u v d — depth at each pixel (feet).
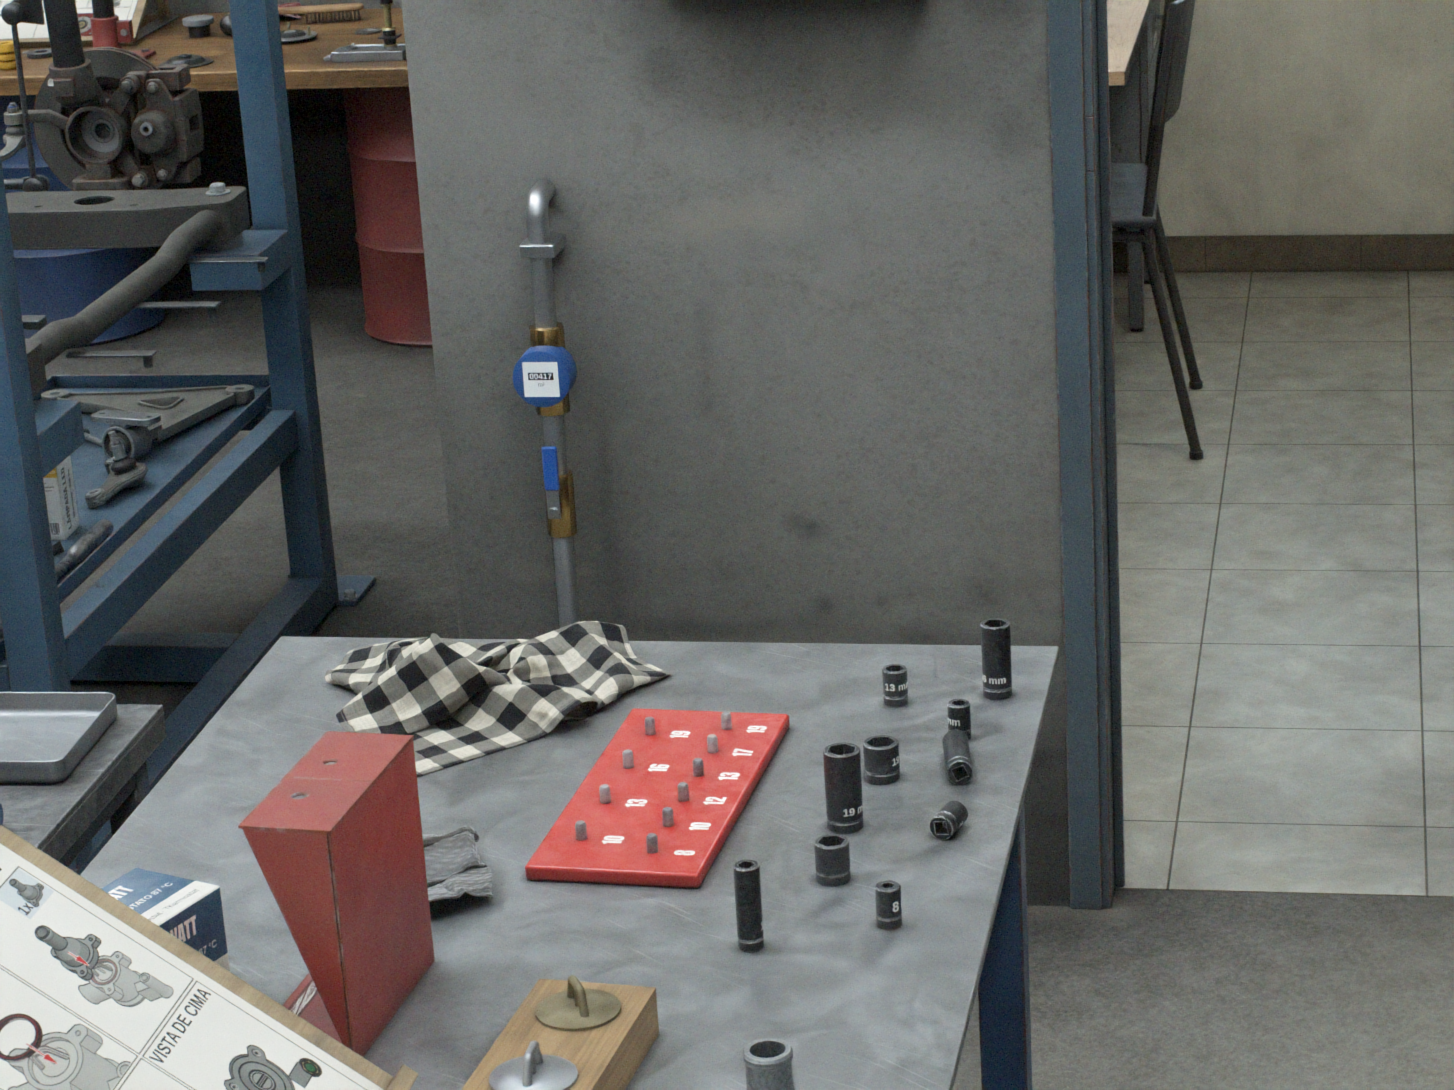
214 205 16.521
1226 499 18.748
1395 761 15.172
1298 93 22.834
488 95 13.194
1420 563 17.595
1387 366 20.993
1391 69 22.662
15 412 13.634
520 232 13.367
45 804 8.780
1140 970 13.363
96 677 16.982
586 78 13.097
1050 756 13.731
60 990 6.512
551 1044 6.834
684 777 8.278
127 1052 6.470
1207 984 13.215
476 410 13.666
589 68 13.081
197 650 16.823
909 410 13.327
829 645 9.183
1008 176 12.925
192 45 22.726
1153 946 13.557
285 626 17.044
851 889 7.705
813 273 13.204
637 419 13.552
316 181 24.354
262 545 18.951
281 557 18.735
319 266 24.579
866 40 12.842
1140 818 14.745
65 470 15.545
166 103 17.551
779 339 13.324
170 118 17.575
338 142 24.221
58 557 15.321
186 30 23.290
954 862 7.811
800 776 8.341
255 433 17.027
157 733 9.367
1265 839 14.463
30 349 14.124
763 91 12.986
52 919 6.685
